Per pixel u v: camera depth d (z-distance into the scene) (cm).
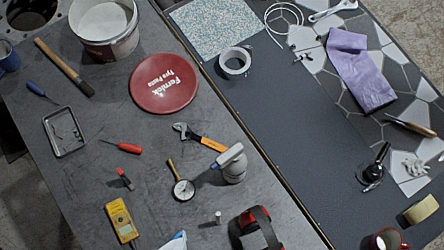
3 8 233.0
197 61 169.2
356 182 154.4
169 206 143.5
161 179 146.3
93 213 142.4
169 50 161.3
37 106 154.0
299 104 163.4
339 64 168.2
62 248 226.2
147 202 143.8
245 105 163.1
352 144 158.8
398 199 152.5
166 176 146.6
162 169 147.3
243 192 145.2
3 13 231.9
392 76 167.5
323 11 175.4
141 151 147.3
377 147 158.4
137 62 159.7
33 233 228.3
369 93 163.1
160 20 165.4
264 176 147.0
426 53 265.2
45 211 232.2
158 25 164.7
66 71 155.9
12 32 228.0
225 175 140.1
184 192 143.8
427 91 165.8
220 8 175.7
